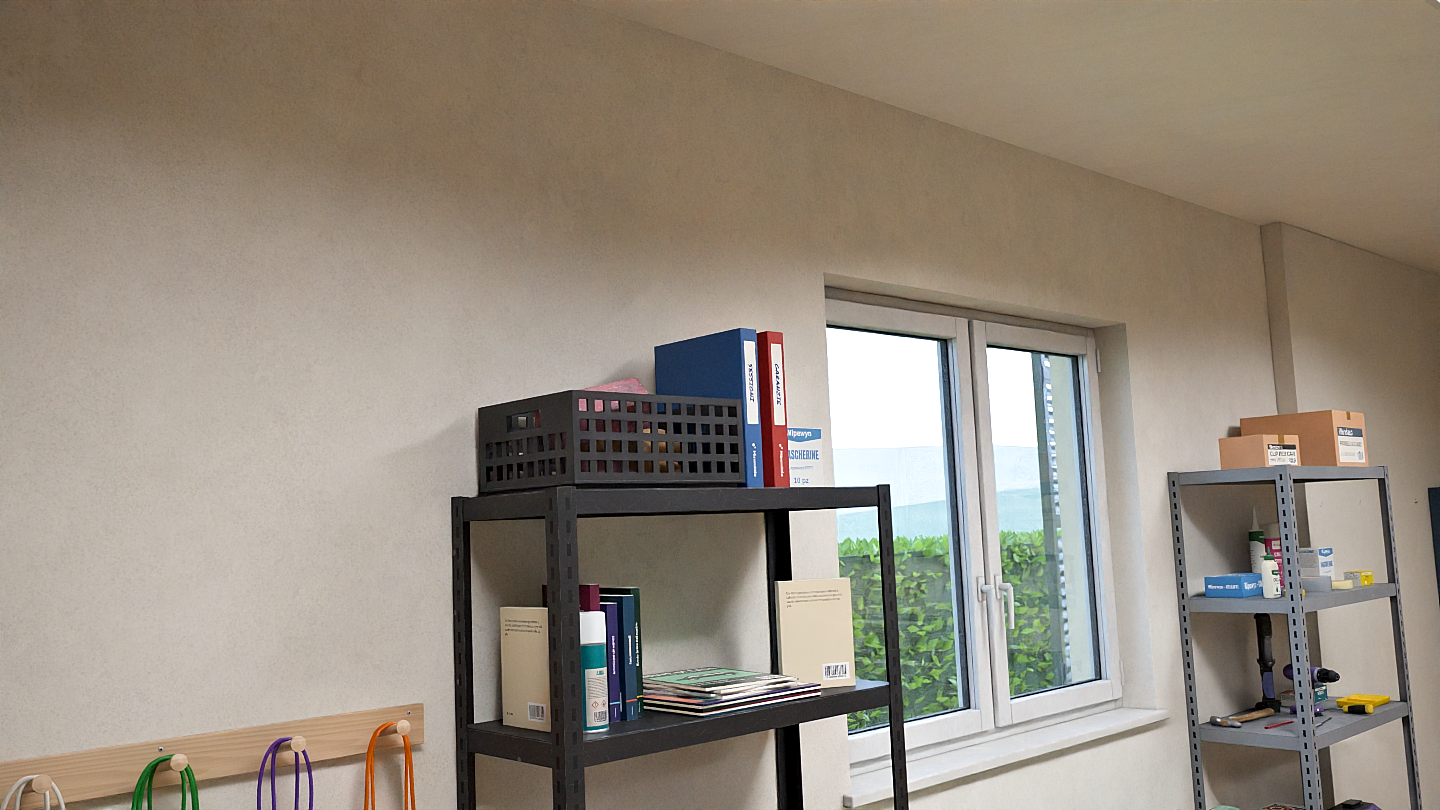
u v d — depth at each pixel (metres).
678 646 2.562
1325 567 4.436
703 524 2.647
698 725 2.130
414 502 2.179
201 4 2.011
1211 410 4.380
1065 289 3.783
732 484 2.287
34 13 1.835
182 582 1.892
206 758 1.871
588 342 2.486
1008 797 3.297
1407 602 5.296
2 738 1.705
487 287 2.333
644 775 2.465
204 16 2.013
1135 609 3.954
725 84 2.842
